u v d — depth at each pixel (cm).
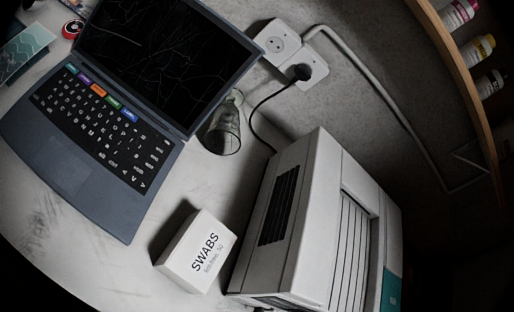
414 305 78.2
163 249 40.3
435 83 49.7
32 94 31.3
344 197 53.0
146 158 43.4
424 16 28.6
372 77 53.5
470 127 53.4
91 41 38.4
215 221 42.3
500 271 75.6
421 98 54.1
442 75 47.5
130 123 43.8
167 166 45.6
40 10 36.8
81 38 37.8
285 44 51.1
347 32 49.1
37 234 26.8
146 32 38.7
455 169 65.1
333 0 44.6
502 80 30.1
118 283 32.7
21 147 27.8
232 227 51.0
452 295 95.6
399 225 61.2
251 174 60.3
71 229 31.3
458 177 66.8
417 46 45.3
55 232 29.2
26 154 28.3
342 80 58.1
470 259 98.9
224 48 40.9
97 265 31.8
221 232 42.1
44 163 30.3
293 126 72.4
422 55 46.3
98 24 36.8
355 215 52.9
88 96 39.5
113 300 30.8
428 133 60.3
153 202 42.8
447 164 65.0
